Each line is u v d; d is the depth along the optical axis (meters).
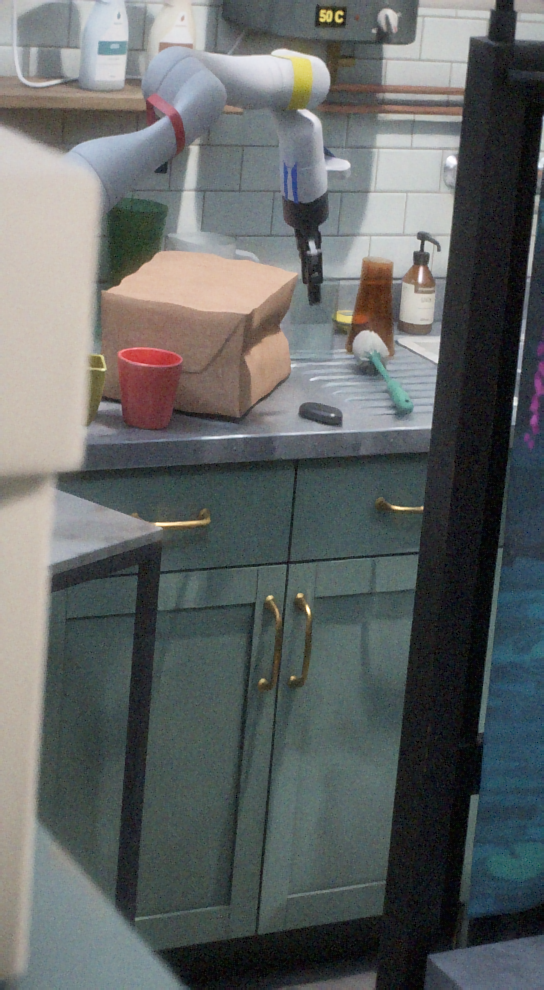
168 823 4.127
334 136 4.687
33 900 0.328
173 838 4.140
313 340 4.617
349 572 4.168
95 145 3.441
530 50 2.755
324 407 4.103
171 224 4.566
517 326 2.896
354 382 4.336
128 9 4.415
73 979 0.309
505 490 4.283
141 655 3.533
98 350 4.375
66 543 3.394
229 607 4.078
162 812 4.116
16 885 0.301
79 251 0.280
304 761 4.231
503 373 2.904
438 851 2.979
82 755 4.013
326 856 4.305
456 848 3.051
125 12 4.276
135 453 3.881
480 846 2.984
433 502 2.891
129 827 3.596
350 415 4.152
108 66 4.265
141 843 4.111
